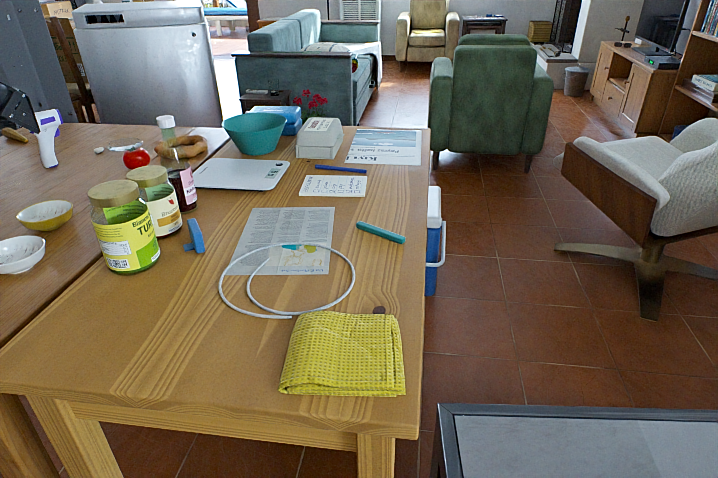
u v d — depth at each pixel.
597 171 1.832
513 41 2.757
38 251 0.861
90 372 0.630
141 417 0.692
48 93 2.218
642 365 1.636
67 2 5.766
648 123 3.414
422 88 5.002
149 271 0.830
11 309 0.777
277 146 1.360
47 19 3.196
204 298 0.762
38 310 0.782
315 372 0.597
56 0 5.944
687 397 1.517
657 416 0.983
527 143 2.903
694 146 2.094
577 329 1.795
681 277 2.069
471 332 1.790
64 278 0.850
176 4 2.977
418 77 5.444
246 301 0.754
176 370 0.630
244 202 1.055
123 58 2.807
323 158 1.268
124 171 1.270
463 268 2.152
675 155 2.062
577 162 1.950
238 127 1.350
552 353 1.691
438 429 0.999
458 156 3.328
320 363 0.611
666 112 3.322
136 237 0.790
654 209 1.629
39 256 0.868
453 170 3.117
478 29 5.814
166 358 0.649
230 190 1.110
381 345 0.648
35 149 1.427
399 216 0.989
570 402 1.507
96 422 0.766
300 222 0.972
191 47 2.902
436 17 5.633
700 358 1.660
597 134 3.678
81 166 1.305
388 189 1.102
